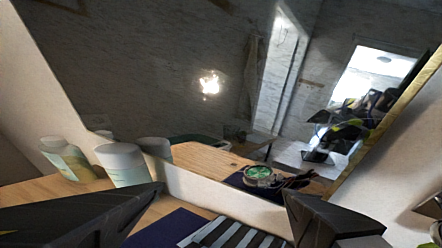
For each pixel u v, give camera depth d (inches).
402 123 6.42
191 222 14.09
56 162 12.98
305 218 2.77
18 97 14.50
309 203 3.05
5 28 10.08
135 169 11.66
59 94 12.34
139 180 12.41
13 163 23.27
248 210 13.63
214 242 12.44
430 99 5.73
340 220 2.38
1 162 22.34
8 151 22.37
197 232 13.36
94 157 16.85
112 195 2.04
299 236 2.80
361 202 9.39
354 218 2.57
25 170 24.58
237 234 13.80
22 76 12.46
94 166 17.17
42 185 13.81
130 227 2.12
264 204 12.43
